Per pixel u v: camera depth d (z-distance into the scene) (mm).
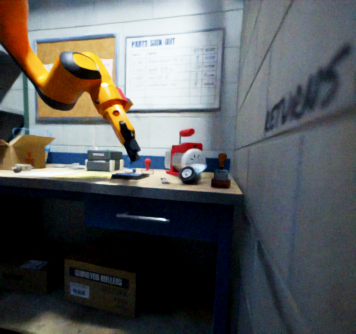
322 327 175
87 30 1367
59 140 1481
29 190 749
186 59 1235
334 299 160
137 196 619
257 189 473
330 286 166
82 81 544
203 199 577
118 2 1307
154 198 609
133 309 929
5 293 1069
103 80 603
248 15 873
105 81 607
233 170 1192
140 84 1308
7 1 481
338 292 156
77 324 890
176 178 857
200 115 1252
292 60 286
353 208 143
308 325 207
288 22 316
